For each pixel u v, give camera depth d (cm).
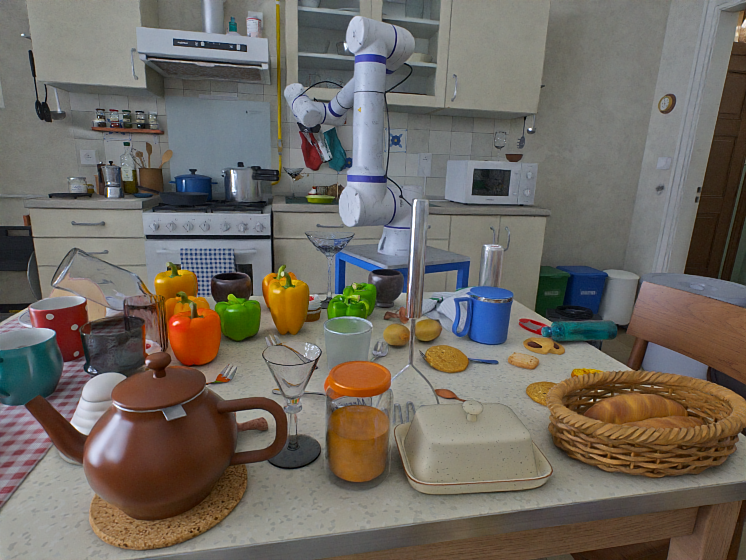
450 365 76.0
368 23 152.3
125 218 213.4
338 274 197.3
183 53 209.1
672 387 62.7
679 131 291.0
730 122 393.6
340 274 197.8
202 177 242.0
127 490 37.5
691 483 49.9
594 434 50.0
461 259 181.2
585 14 289.9
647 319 109.9
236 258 221.0
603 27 294.4
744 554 132.2
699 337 98.8
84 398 50.8
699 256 423.9
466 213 244.6
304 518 43.0
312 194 257.7
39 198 207.8
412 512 44.2
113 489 37.6
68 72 214.4
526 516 45.4
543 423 60.9
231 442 43.5
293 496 45.8
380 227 239.1
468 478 47.4
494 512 44.7
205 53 210.9
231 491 45.1
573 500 46.7
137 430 38.7
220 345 82.9
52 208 206.3
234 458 45.2
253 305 84.2
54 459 50.1
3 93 239.4
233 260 214.4
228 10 250.2
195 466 39.4
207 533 40.9
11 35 233.8
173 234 213.2
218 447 41.5
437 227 245.4
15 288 264.3
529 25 251.4
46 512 42.6
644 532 56.6
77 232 210.8
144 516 40.6
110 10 211.5
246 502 44.8
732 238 423.6
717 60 272.9
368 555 48.9
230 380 69.7
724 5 261.5
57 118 238.2
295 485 47.4
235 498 44.2
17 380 58.5
